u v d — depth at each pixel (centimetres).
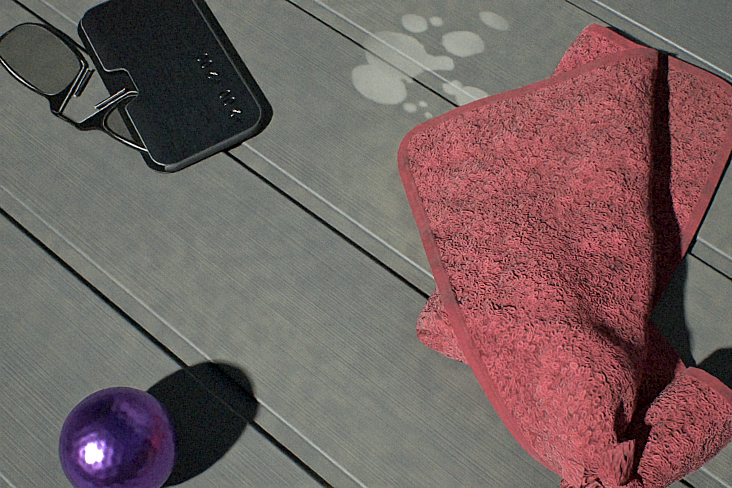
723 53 46.6
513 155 41.8
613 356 33.9
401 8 48.6
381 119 45.3
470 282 37.4
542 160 41.3
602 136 41.2
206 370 39.7
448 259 38.7
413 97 45.9
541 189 40.5
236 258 41.9
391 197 43.2
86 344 40.2
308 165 44.2
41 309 41.1
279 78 46.7
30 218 43.6
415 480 37.0
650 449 34.3
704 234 41.8
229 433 38.1
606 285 36.7
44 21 49.3
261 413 38.8
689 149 43.4
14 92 46.8
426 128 44.3
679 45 46.9
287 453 37.9
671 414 34.8
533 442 35.0
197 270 41.7
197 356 40.1
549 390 34.3
